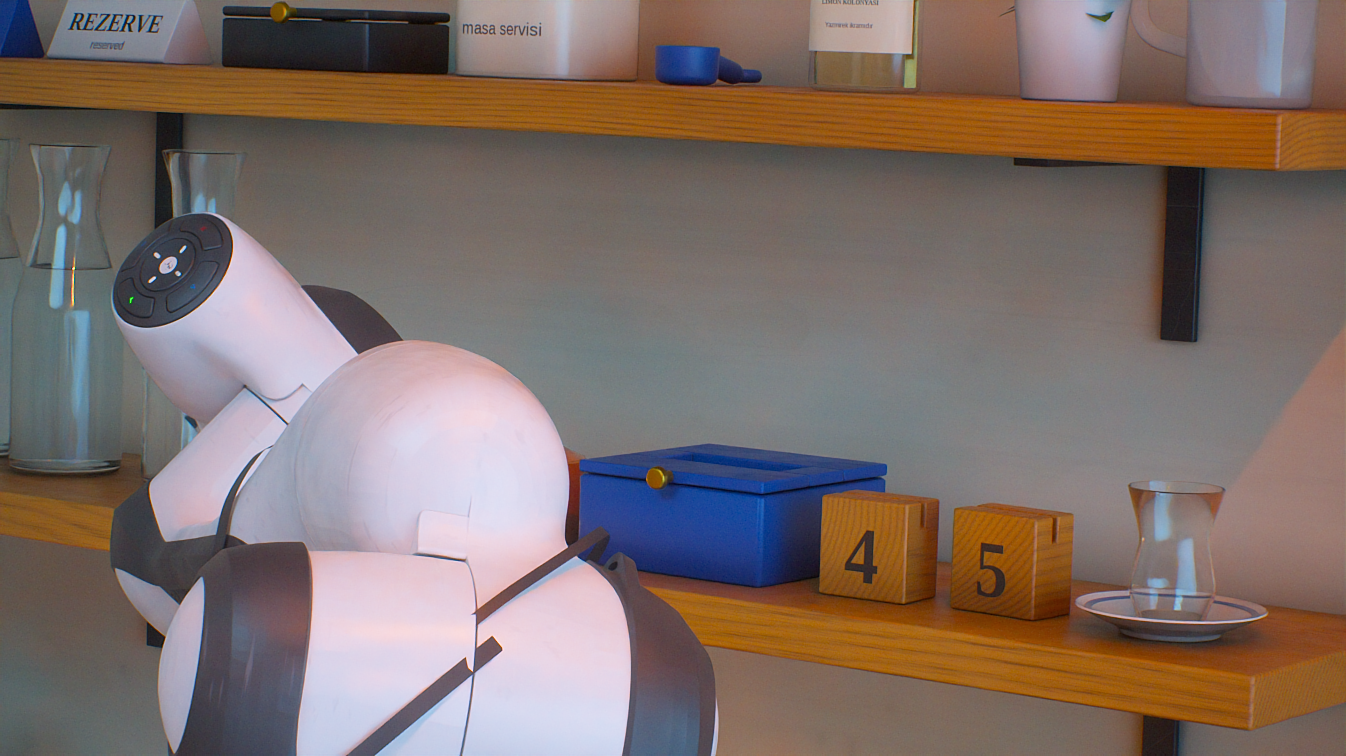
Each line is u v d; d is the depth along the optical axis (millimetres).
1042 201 2293
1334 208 2170
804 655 2132
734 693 2461
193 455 1715
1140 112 1977
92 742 2842
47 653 2868
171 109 2422
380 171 2628
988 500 2329
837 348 2394
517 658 1332
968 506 2154
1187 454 2240
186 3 2504
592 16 2305
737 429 2447
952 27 2326
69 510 2502
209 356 1722
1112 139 1988
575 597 1367
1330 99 2168
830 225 2392
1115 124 1986
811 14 2193
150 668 2799
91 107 2469
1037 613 2116
